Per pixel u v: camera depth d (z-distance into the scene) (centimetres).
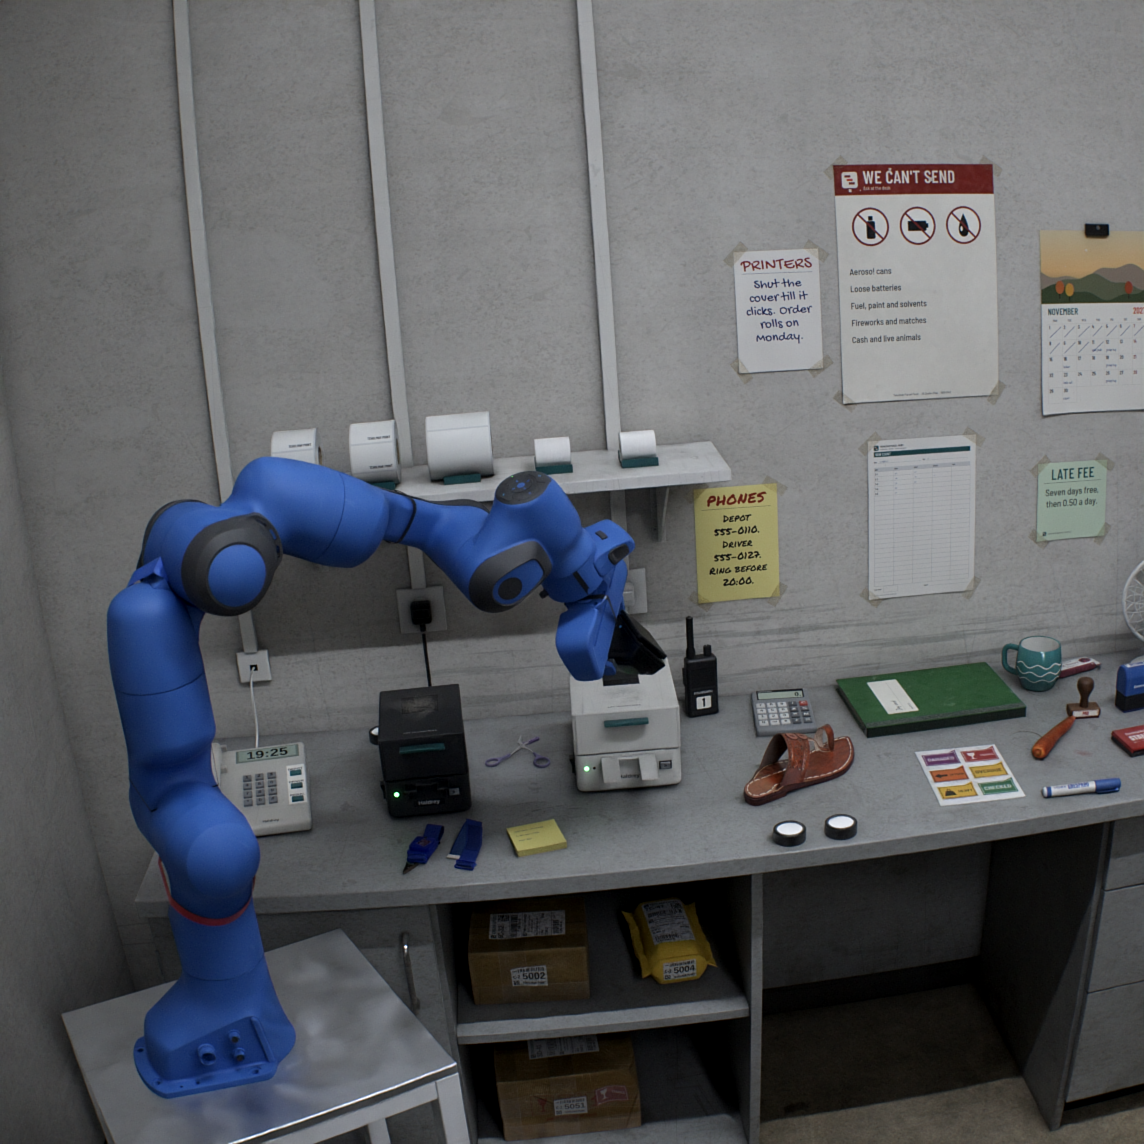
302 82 209.4
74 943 229.8
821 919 263.6
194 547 139.1
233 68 207.7
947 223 223.5
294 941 197.2
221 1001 155.8
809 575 242.5
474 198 217.8
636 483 214.2
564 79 212.3
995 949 259.8
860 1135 233.2
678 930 220.8
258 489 146.9
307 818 208.9
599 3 208.5
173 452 227.8
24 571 227.1
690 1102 233.3
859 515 239.5
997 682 238.8
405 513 169.7
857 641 247.3
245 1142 146.0
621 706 212.5
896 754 220.3
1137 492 241.7
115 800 248.2
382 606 239.2
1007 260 226.2
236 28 205.5
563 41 210.2
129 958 259.9
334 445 229.5
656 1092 236.9
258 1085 155.9
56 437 225.3
